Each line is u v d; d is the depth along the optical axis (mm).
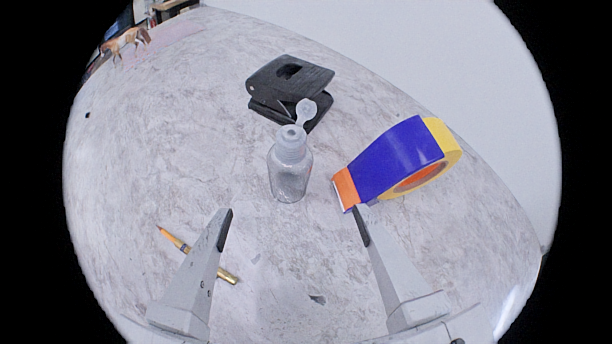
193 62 405
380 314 207
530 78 168
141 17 2412
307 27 485
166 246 212
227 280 199
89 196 208
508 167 321
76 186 203
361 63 462
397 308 67
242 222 245
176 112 320
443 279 234
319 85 280
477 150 373
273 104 314
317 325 195
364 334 193
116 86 351
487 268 244
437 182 317
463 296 220
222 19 565
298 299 209
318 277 225
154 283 184
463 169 343
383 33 365
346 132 341
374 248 97
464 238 270
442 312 56
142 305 161
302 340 184
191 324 53
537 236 286
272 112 318
